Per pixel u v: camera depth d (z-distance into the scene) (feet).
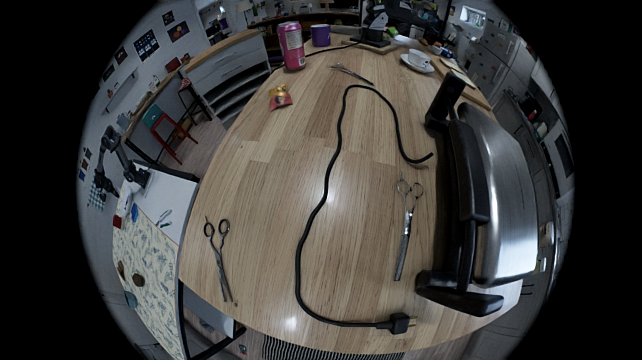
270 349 2.305
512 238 0.260
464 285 0.285
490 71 2.176
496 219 0.311
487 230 0.333
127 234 1.125
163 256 1.081
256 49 3.158
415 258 0.606
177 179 1.488
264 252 0.649
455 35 4.852
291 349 2.347
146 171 1.577
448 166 0.715
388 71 1.211
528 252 0.201
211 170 0.835
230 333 1.922
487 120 0.492
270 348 2.320
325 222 0.696
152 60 1.916
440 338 0.391
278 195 0.753
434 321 0.453
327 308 0.545
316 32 1.305
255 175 0.802
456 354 1.460
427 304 0.504
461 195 0.432
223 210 0.731
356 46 1.487
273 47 5.974
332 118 0.936
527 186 0.327
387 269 0.599
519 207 0.298
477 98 1.053
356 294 0.565
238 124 0.973
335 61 1.294
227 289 0.560
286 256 0.642
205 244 0.658
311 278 0.602
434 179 0.752
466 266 0.313
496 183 0.355
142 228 1.203
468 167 0.416
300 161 0.821
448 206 0.688
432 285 0.440
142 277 0.877
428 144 0.845
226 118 4.692
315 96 1.037
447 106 0.602
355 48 1.486
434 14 1.260
